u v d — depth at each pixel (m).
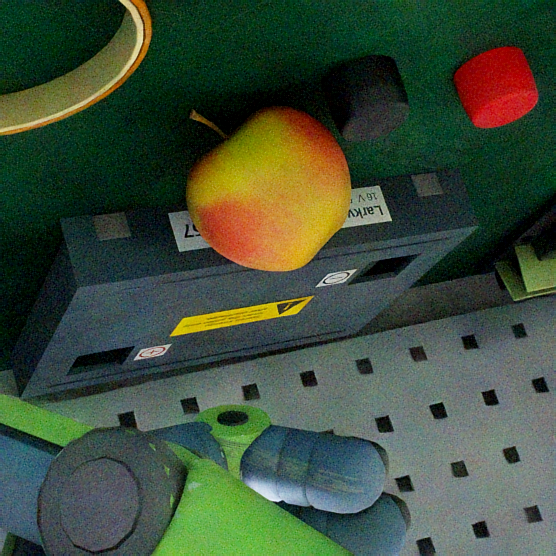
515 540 0.701
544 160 0.582
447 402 0.724
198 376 0.683
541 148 0.565
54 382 0.574
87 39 0.353
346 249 0.518
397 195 0.535
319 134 0.411
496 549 0.695
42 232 0.477
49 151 0.413
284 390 0.695
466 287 0.817
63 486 0.153
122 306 0.498
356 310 0.620
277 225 0.402
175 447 0.160
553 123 0.538
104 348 0.546
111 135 0.416
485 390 0.735
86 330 0.513
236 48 0.385
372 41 0.409
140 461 0.150
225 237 0.409
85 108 0.367
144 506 0.148
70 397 0.704
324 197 0.405
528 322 0.764
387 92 0.415
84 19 0.342
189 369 0.733
